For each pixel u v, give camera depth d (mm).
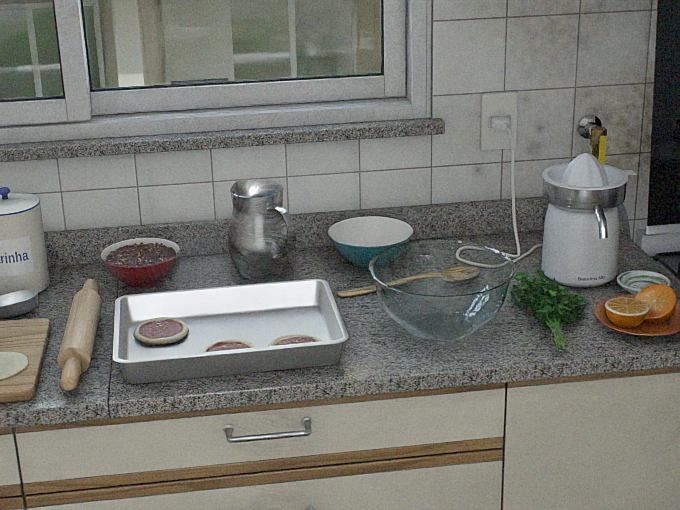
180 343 1945
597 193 2040
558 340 1870
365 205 2356
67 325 1930
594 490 1995
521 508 1987
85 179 2250
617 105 2353
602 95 2340
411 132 2274
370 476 1918
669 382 1934
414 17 2230
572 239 2086
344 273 2219
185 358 1807
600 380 1912
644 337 1931
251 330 1986
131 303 2022
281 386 1802
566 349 1897
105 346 1948
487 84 2296
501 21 2252
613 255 2114
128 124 2228
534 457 1951
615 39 2300
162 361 1803
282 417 1851
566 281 2119
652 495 2017
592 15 2274
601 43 2298
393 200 2360
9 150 2172
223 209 2314
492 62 2280
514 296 2064
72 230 2277
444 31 2243
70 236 2266
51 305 2111
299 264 2267
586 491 1994
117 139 2215
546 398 1910
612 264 2119
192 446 1847
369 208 2359
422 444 1910
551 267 2135
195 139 2216
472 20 2243
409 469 1925
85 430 1808
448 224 2374
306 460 1887
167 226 2288
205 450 1853
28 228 2104
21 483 1834
